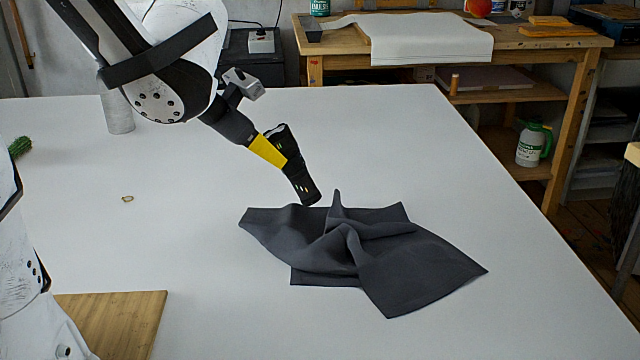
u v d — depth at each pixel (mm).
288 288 776
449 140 1255
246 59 1870
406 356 656
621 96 2748
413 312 728
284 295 762
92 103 1522
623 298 1830
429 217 948
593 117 2340
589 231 2214
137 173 1115
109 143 1259
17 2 2196
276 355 660
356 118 1388
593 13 2154
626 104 2486
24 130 1343
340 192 1033
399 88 1611
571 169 2311
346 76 2411
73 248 870
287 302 749
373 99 1522
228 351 666
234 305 744
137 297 746
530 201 995
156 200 1012
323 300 752
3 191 416
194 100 523
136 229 921
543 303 739
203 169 1129
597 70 2070
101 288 778
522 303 740
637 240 1079
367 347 671
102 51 479
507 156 2406
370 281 775
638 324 1712
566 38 1895
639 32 2052
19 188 452
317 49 1774
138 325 695
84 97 1572
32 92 2413
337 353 662
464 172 1105
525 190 2540
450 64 1904
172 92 505
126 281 792
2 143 422
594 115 2308
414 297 752
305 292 768
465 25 2003
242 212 970
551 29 1928
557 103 2392
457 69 2425
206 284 786
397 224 882
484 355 655
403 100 1513
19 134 1319
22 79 2364
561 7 2482
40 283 558
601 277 1937
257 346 674
